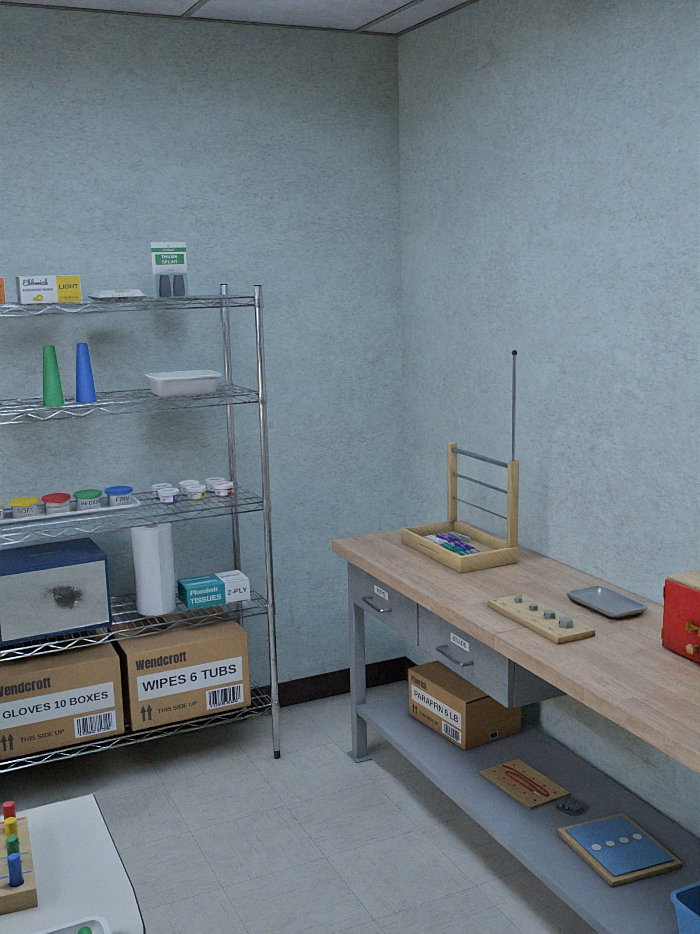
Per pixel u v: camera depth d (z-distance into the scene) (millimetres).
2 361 3117
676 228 2389
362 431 3703
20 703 2984
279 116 3361
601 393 2704
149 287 3273
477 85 3082
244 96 3298
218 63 3243
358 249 3569
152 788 3195
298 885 2681
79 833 1629
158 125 3196
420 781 3199
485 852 2809
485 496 3295
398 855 2805
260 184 3373
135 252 3234
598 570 2798
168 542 3171
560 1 2685
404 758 3348
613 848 2437
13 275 3087
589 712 2906
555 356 2872
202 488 3188
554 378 2887
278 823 2979
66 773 3303
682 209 2365
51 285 2893
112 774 3290
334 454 3670
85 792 3181
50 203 3097
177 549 3472
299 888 2668
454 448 3164
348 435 3681
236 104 3292
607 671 2163
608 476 2715
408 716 3212
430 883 2676
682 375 2423
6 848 1540
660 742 1891
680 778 2583
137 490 3374
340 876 2716
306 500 3653
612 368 2653
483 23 3018
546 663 2214
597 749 2890
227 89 3270
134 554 3168
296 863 2779
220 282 3373
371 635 3874
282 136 3377
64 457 3251
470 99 3125
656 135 2416
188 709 3222
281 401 3543
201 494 3192
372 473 3752
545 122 2798
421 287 3531
